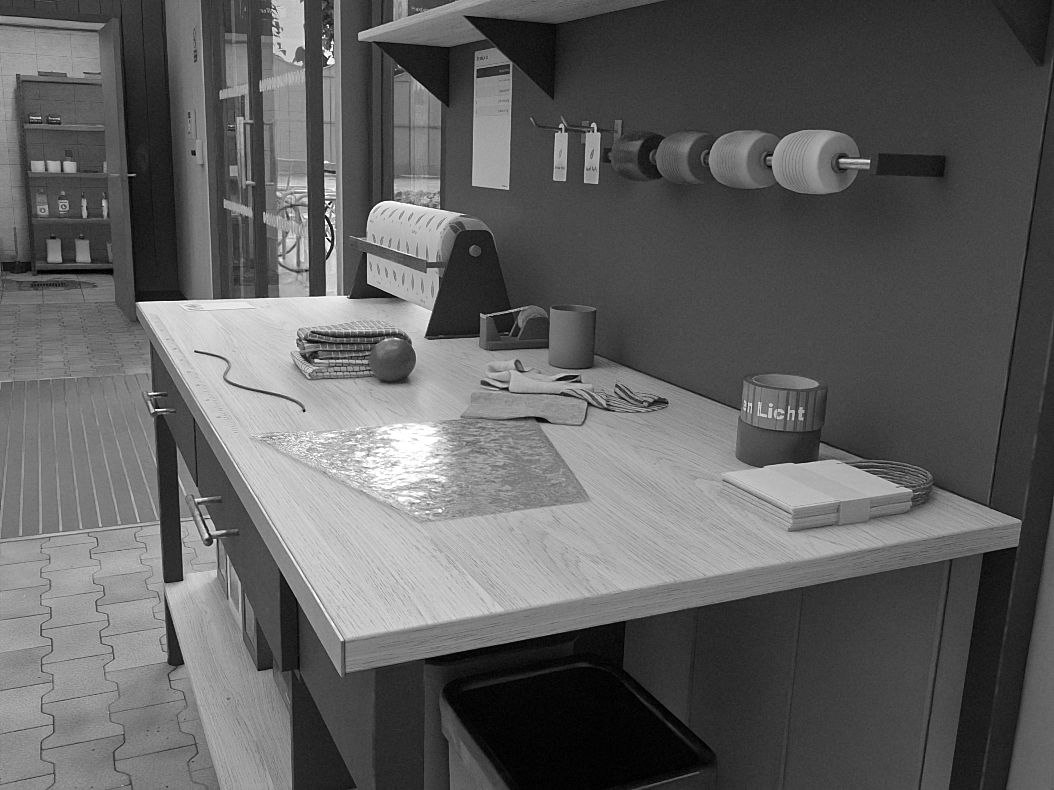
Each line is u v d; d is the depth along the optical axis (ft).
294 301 7.897
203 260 22.408
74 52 31.315
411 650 2.593
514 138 7.023
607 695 4.250
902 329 3.949
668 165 4.634
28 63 30.861
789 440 3.948
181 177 24.838
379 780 2.648
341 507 3.417
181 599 7.770
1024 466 3.501
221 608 7.642
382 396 4.965
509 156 7.114
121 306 25.155
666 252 5.409
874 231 4.045
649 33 5.406
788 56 4.430
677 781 3.453
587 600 2.794
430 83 7.983
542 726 4.254
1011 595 3.592
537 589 2.825
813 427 3.951
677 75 5.200
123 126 22.670
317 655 3.166
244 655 6.952
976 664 3.749
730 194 4.872
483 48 7.392
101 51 24.565
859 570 3.223
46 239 31.553
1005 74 3.450
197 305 7.509
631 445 4.265
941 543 3.360
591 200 6.105
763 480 3.574
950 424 3.770
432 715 4.251
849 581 4.556
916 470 3.799
